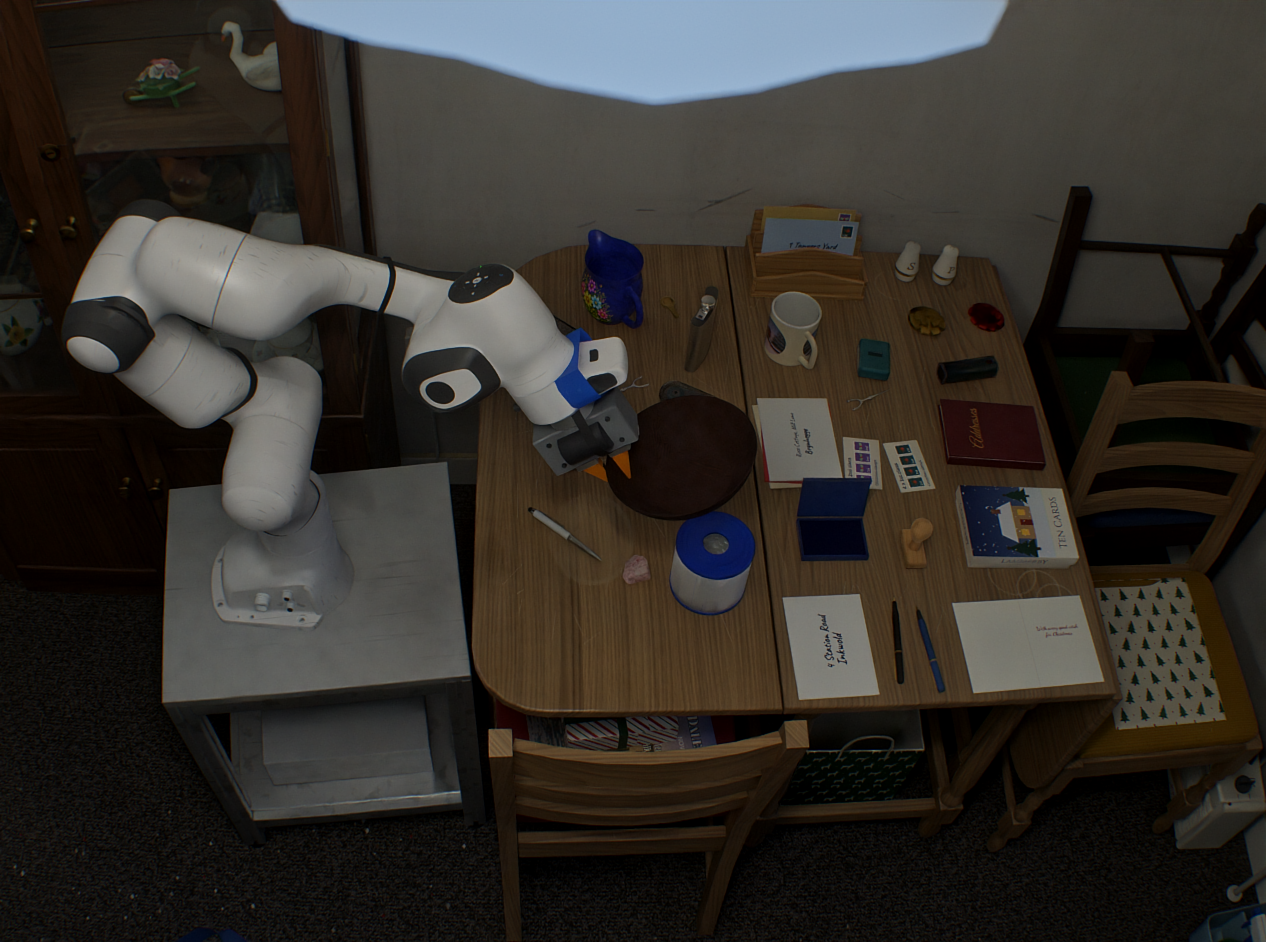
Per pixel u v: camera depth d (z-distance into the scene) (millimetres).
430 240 2181
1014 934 2207
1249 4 1794
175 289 1236
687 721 1923
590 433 1371
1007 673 1706
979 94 1966
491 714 2281
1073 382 2435
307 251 1313
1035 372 2367
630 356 2011
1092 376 2449
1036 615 1769
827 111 1992
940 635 1739
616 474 1453
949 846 2315
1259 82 1928
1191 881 2282
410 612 1824
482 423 1907
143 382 1404
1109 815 2369
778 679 1680
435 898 2180
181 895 2123
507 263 2239
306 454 1554
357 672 1756
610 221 2171
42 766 2241
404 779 2164
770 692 1666
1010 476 1924
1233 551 2498
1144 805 2385
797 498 1865
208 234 1244
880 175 2108
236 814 2062
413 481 1967
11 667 2364
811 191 2134
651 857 2266
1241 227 2218
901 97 1971
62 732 2292
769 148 2053
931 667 1700
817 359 2039
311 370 1617
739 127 2014
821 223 2074
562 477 1857
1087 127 2023
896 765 2207
